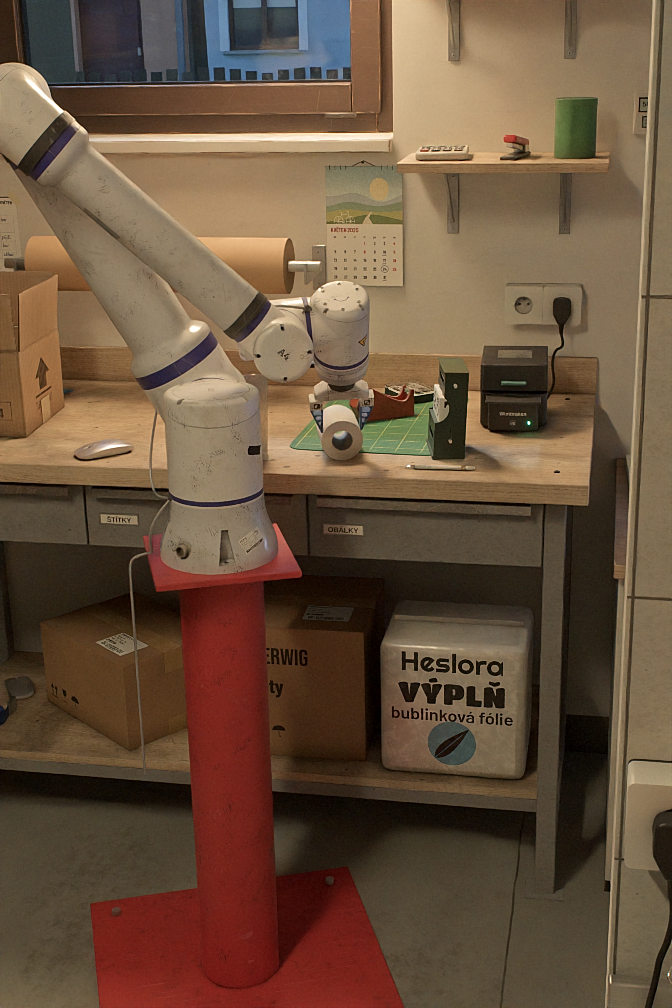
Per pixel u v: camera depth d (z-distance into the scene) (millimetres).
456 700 2899
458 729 2920
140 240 2251
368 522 2698
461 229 3102
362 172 3097
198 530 2327
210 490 2305
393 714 2937
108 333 3334
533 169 2819
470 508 2626
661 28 1031
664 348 1105
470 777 2962
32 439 2902
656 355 1108
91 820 3209
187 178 3179
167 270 2276
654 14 1039
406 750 2958
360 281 3175
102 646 3137
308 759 3047
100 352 3334
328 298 2462
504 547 2663
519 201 3060
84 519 2810
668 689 1196
